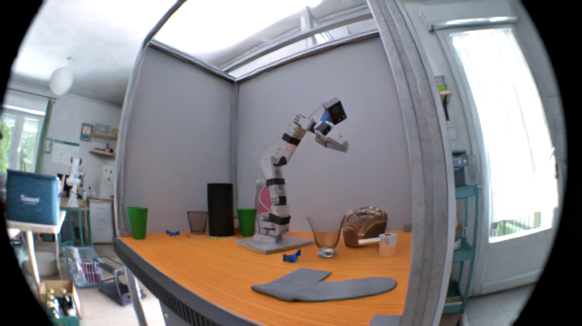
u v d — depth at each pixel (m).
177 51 0.836
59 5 0.809
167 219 0.757
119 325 0.750
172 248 0.517
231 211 0.764
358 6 1.679
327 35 1.441
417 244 0.129
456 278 0.991
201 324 0.208
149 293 1.360
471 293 0.862
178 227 0.792
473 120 1.069
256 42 2.330
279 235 0.634
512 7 0.702
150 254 0.425
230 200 0.767
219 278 0.338
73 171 1.881
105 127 3.011
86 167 2.775
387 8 0.162
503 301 0.576
